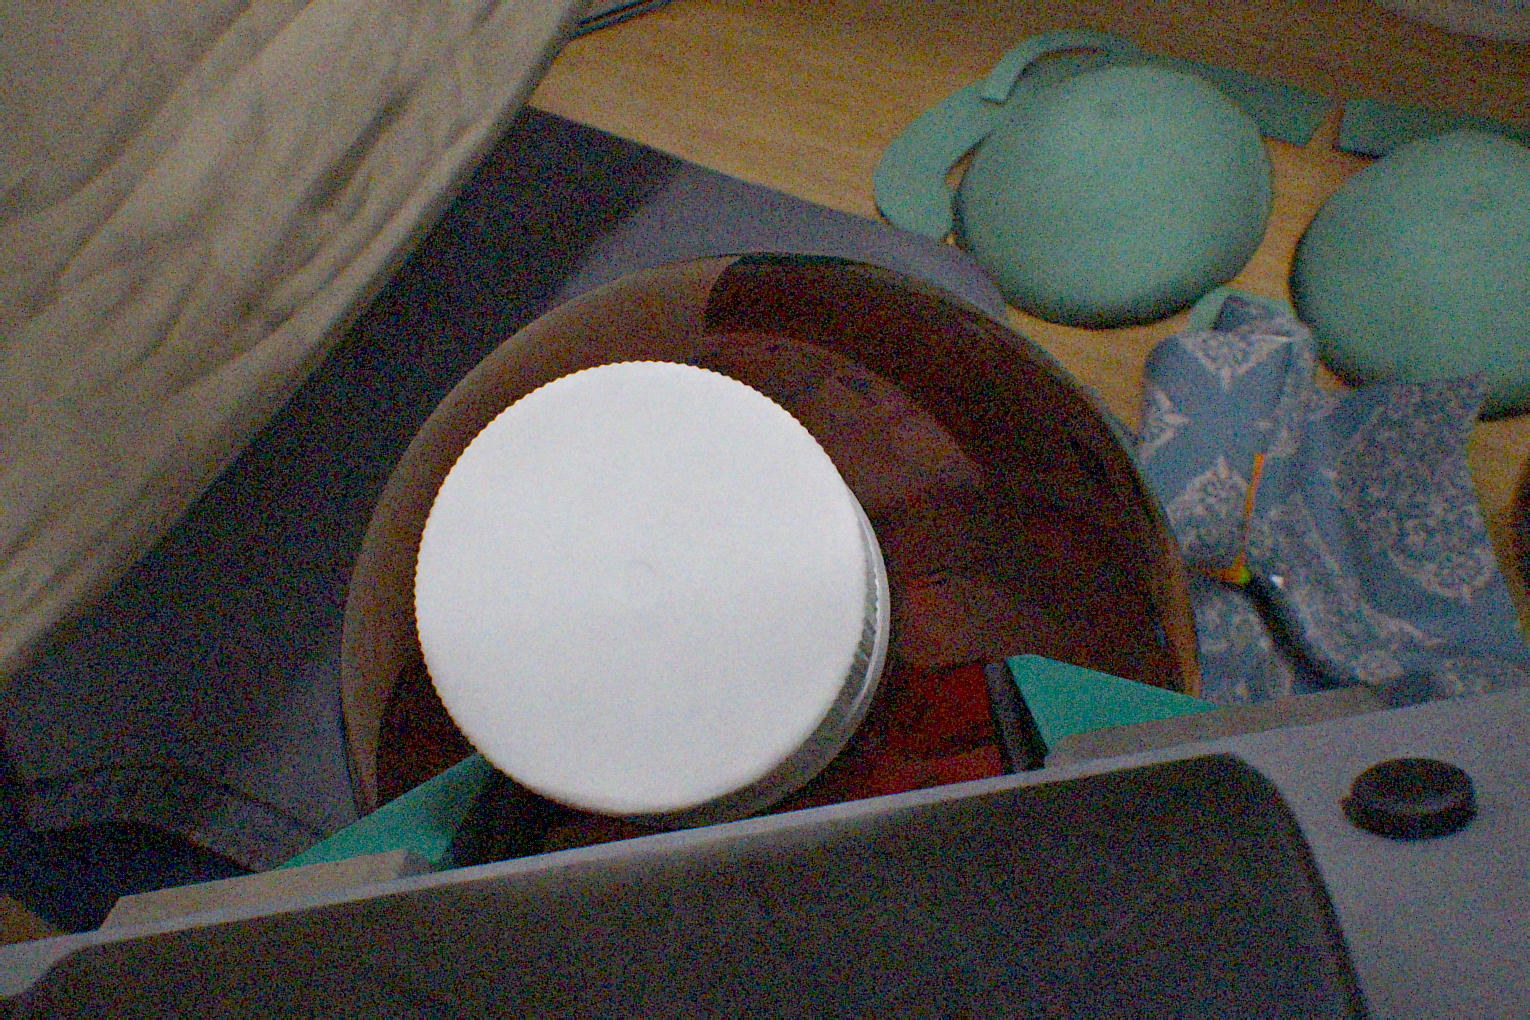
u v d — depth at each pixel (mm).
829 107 875
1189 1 883
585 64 915
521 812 164
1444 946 91
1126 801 81
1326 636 655
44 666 670
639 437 134
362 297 536
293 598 687
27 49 407
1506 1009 86
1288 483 670
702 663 131
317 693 666
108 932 118
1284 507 667
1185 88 788
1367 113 820
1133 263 765
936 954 75
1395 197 736
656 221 738
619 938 78
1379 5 861
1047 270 774
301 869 135
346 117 503
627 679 131
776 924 77
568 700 131
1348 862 100
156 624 687
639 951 77
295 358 519
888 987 74
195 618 690
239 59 462
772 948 76
